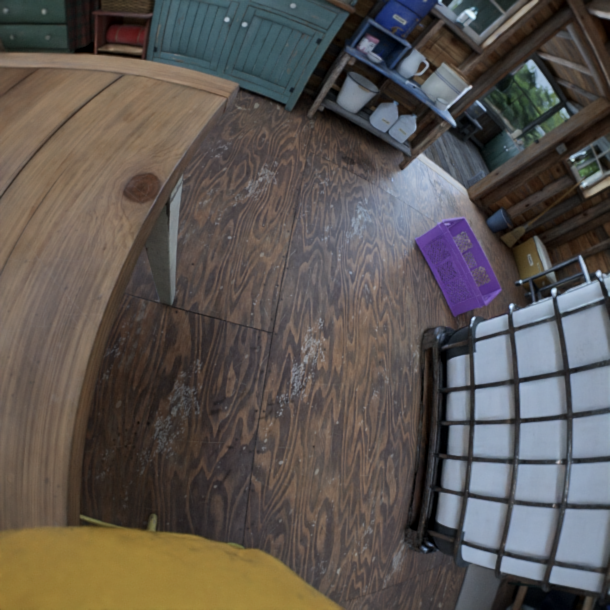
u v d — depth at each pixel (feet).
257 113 4.554
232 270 3.351
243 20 2.938
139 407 2.408
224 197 3.614
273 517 2.631
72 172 0.549
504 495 2.287
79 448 0.451
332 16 2.832
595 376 1.796
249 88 4.481
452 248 4.770
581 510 1.339
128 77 0.721
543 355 2.502
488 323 3.506
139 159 0.663
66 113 0.561
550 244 8.786
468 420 3.197
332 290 3.972
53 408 0.409
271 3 2.609
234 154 3.946
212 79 0.922
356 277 4.274
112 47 3.138
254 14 2.826
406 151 5.789
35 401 0.390
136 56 3.660
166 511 2.165
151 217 0.677
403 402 3.973
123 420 2.288
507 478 2.362
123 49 3.259
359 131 6.061
